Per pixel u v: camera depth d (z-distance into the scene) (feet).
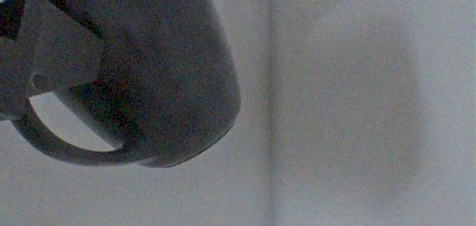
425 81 2.009
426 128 2.016
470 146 1.916
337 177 2.278
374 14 2.128
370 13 2.139
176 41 1.371
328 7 2.262
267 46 2.472
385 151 2.129
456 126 1.944
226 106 1.452
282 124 2.451
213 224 2.420
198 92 1.407
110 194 2.275
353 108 2.211
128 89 1.371
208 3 1.432
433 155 2.005
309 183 2.372
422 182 2.038
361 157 2.199
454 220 1.967
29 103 1.292
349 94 2.219
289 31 2.398
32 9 1.183
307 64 2.346
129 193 2.299
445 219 1.989
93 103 1.395
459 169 1.946
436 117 1.990
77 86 1.383
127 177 2.294
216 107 1.435
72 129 2.218
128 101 1.381
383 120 2.127
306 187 2.383
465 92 1.917
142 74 1.364
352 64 2.203
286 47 2.414
